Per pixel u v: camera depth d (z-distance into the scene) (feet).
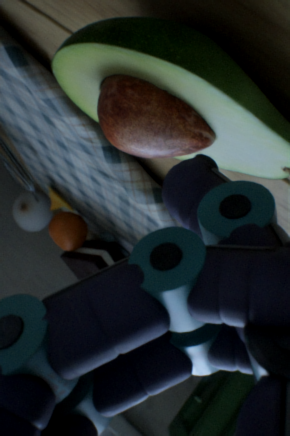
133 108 0.536
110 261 1.898
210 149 0.636
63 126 1.246
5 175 3.060
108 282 0.230
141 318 0.225
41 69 0.971
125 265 0.237
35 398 0.216
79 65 0.556
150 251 0.238
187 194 0.306
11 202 3.004
